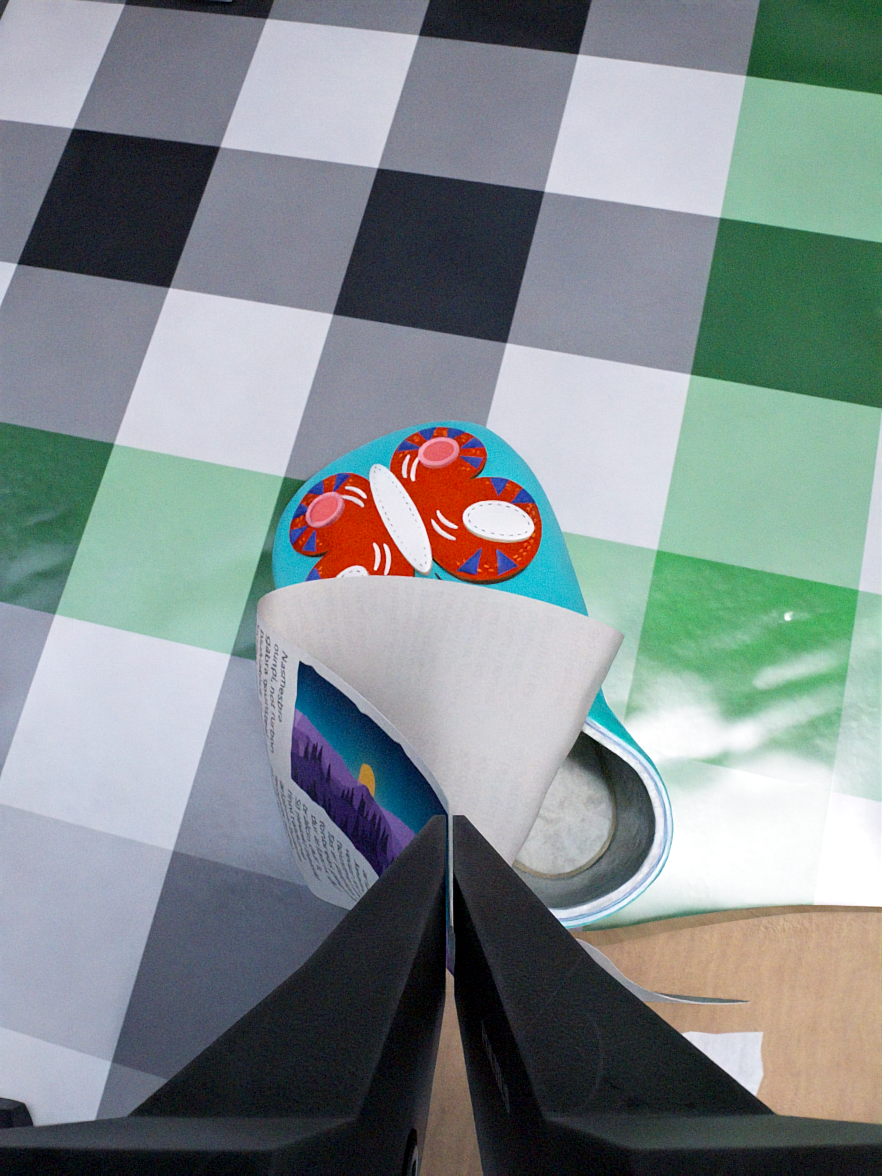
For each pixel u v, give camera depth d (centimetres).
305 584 20.5
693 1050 7.3
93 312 27.8
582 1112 6.7
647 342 25.9
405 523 21.4
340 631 20.5
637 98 28.1
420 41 29.4
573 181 27.5
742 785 22.7
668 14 28.8
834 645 23.3
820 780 22.5
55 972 23.0
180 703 24.5
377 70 29.2
